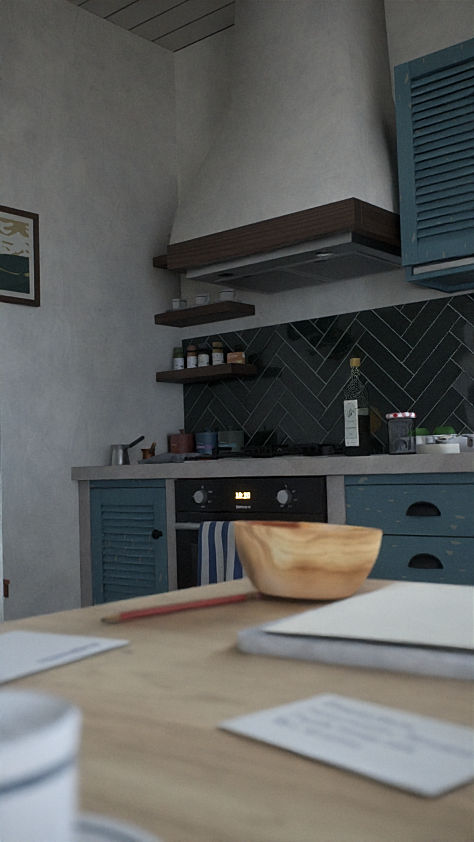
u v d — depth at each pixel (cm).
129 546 311.6
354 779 35.0
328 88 288.4
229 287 361.1
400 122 274.2
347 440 260.1
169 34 368.0
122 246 354.2
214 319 357.7
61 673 54.9
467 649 52.1
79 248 337.0
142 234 363.2
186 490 290.5
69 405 328.8
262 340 348.3
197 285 372.7
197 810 32.3
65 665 57.1
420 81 270.8
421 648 53.4
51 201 328.0
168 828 30.8
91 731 42.5
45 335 322.2
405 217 272.4
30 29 325.2
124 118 359.2
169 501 298.2
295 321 338.2
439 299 298.9
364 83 298.2
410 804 32.2
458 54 261.9
